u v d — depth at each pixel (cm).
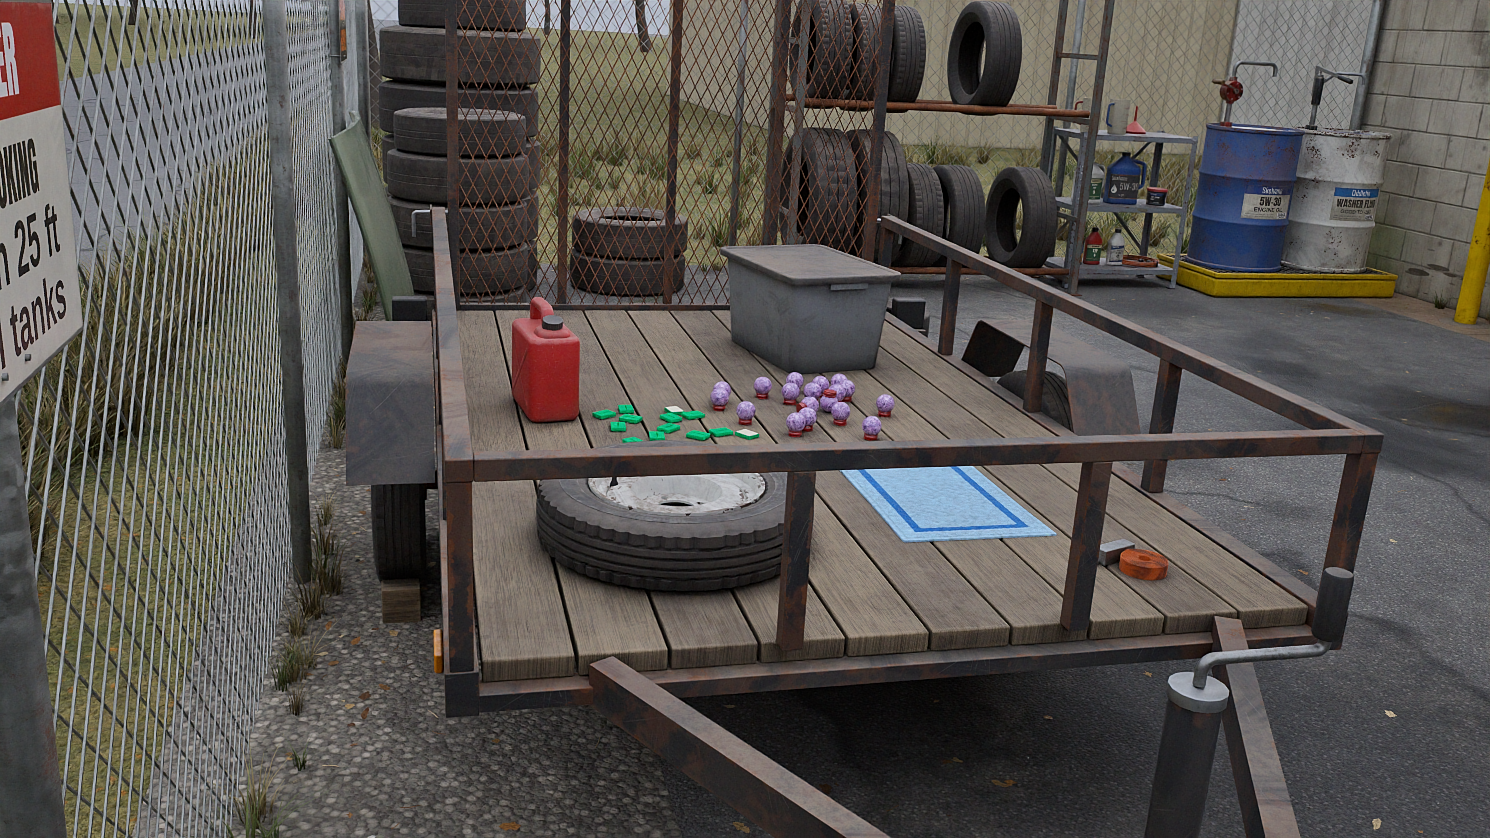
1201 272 772.4
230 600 307.7
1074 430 320.7
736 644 200.6
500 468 178.7
